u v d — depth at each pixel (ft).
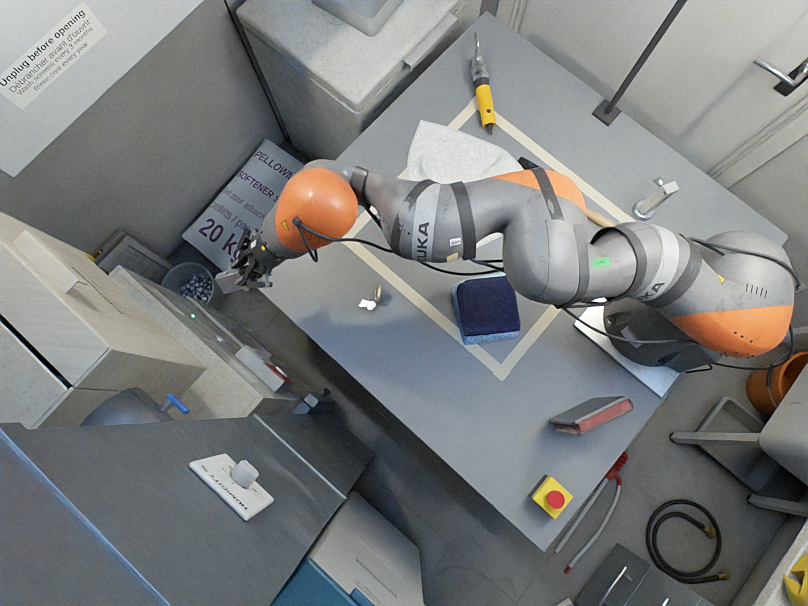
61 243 3.167
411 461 6.764
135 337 2.611
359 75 4.834
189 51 5.189
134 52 3.116
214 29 5.258
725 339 2.904
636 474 6.704
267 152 7.050
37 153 3.041
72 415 2.287
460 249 2.734
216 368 4.034
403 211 2.652
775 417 5.069
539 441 4.107
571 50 5.754
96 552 1.195
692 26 4.555
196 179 6.678
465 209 2.642
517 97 4.759
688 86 5.077
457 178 4.585
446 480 6.710
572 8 5.292
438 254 2.730
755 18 4.130
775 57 4.266
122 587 1.159
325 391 6.104
